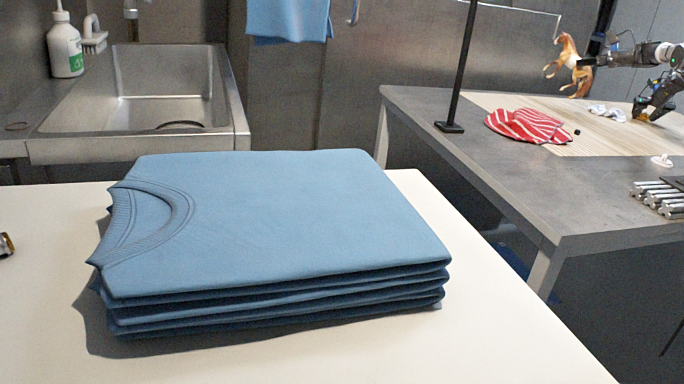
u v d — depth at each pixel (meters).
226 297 0.385
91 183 0.610
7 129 0.627
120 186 0.510
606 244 0.781
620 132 1.329
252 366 0.369
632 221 0.789
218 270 0.387
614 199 0.868
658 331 1.606
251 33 1.367
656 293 1.828
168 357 0.365
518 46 1.714
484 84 1.755
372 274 0.422
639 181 0.976
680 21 2.199
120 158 0.662
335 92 1.591
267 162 0.591
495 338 0.427
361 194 0.550
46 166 0.665
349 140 1.702
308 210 0.501
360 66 1.570
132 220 0.457
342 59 1.538
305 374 0.369
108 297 0.348
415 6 1.517
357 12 1.411
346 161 0.618
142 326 0.358
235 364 0.369
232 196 0.505
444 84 1.703
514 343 0.423
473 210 2.072
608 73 2.692
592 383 0.383
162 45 1.289
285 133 1.656
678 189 0.877
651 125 1.472
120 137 0.647
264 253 0.418
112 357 0.356
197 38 2.485
